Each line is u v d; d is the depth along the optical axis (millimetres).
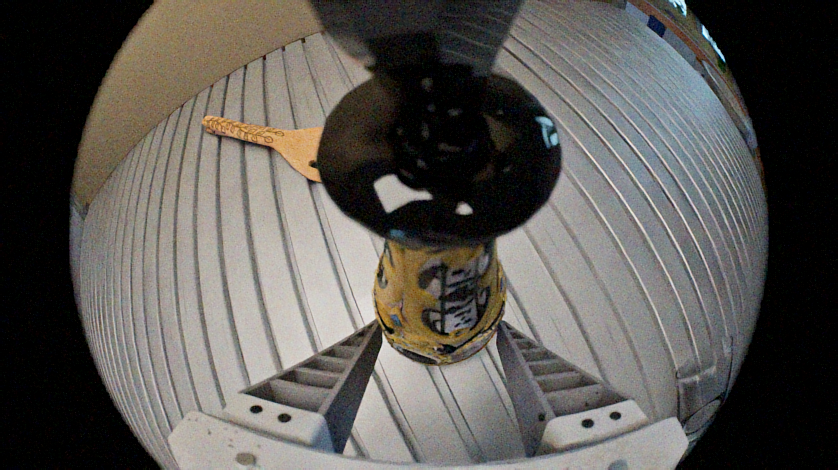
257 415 67
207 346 237
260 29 407
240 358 234
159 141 392
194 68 388
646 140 314
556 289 252
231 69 445
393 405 219
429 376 218
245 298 254
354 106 55
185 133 385
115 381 188
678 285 225
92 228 333
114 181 381
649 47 453
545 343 221
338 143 51
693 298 215
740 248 225
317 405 87
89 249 306
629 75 383
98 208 354
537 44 411
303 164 303
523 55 393
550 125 50
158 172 351
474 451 196
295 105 386
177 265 274
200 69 400
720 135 329
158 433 171
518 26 449
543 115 52
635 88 363
